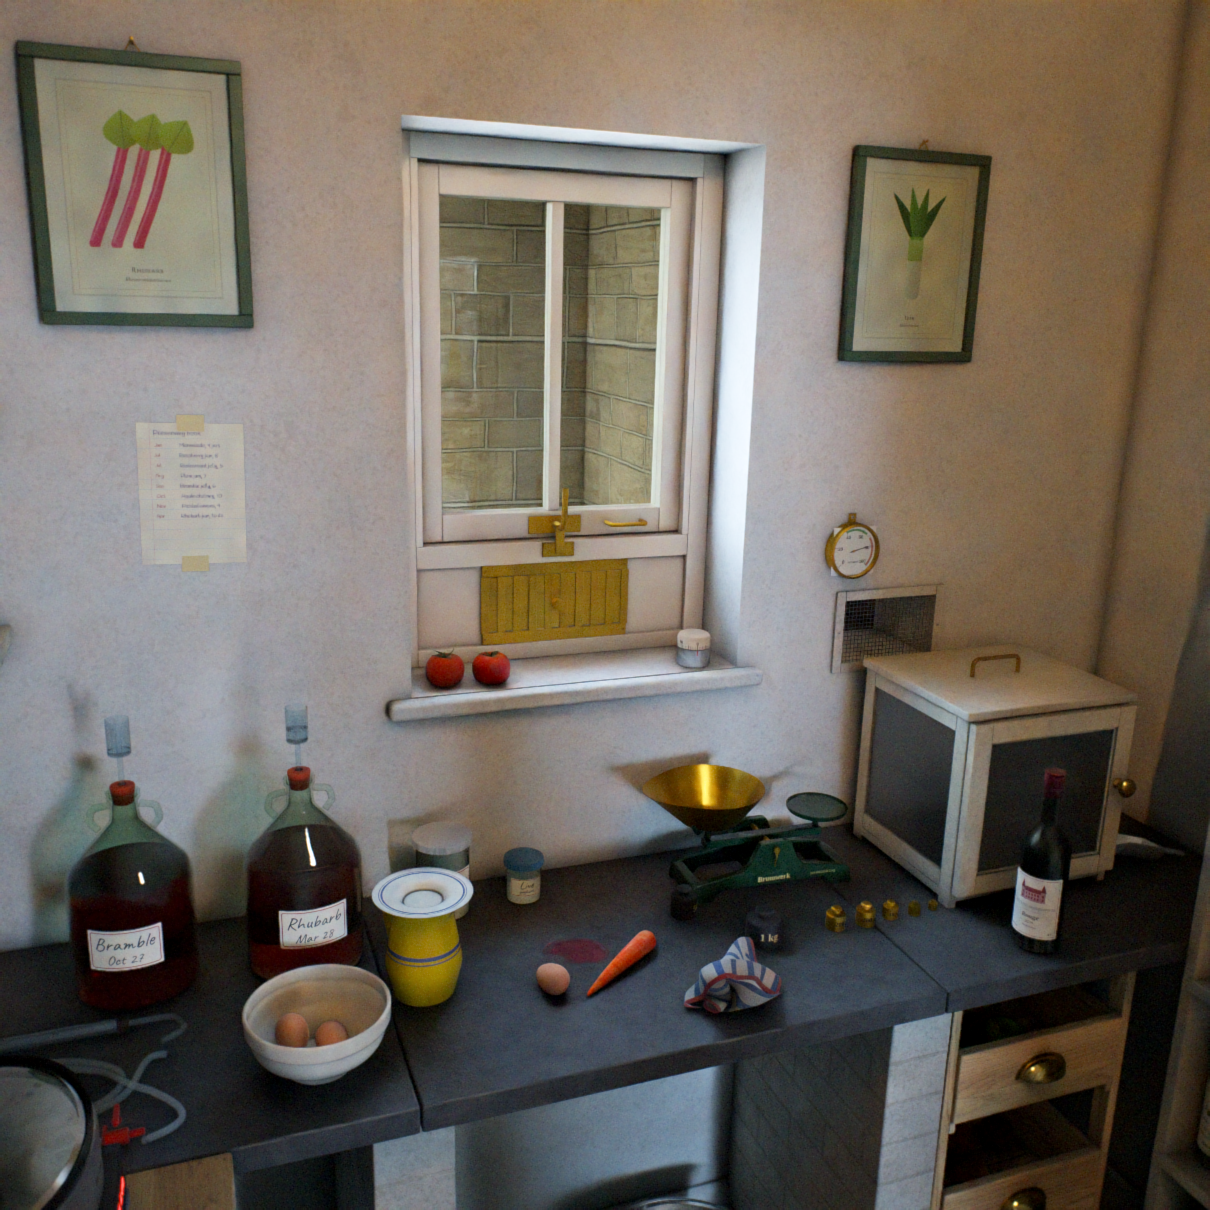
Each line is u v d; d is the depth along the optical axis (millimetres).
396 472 1786
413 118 1695
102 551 1664
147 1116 1410
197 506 1694
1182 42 2100
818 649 2145
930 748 1977
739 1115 2308
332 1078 1479
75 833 1748
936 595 2204
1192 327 2121
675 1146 2318
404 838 1942
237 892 1862
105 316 1572
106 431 1627
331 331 1701
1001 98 1998
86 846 1759
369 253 1693
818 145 1900
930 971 1765
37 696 1681
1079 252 2134
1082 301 2163
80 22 1497
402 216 1696
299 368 1698
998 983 1745
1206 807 2160
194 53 1551
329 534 1773
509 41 1689
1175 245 2145
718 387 2088
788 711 2156
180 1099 1441
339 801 1885
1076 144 2074
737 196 1973
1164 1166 1946
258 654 1780
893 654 2243
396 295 1721
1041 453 2216
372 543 1800
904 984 1729
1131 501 2284
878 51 1896
